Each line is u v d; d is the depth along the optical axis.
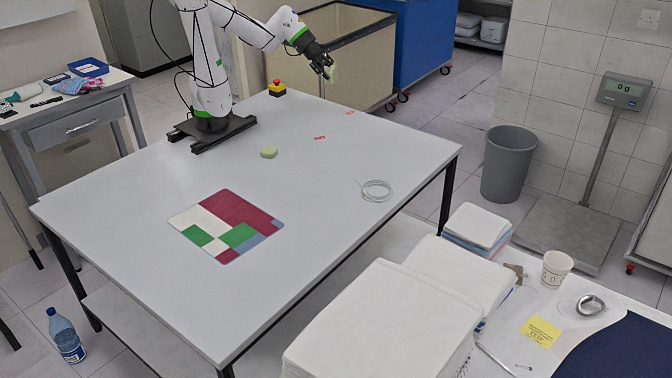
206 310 1.373
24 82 2.302
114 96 2.334
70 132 2.181
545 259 1.250
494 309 1.144
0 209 2.423
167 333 1.917
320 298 2.050
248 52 3.348
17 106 2.098
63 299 2.372
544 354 1.094
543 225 2.634
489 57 4.901
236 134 2.202
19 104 2.114
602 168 2.718
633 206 2.708
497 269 1.190
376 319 0.935
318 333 0.912
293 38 2.028
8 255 2.538
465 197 2.987
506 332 1.145
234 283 1.456
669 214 2.173
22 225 2.540
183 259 1.545
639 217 2.716
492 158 2.788
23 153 2.091
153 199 1.812
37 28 2.263
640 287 2.361
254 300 1.400
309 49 2.047
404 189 1.832
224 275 1.484
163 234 1.647
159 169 1.980
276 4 3.391
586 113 2.631
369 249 2.291
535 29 2.591
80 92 2.165
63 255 1.935
